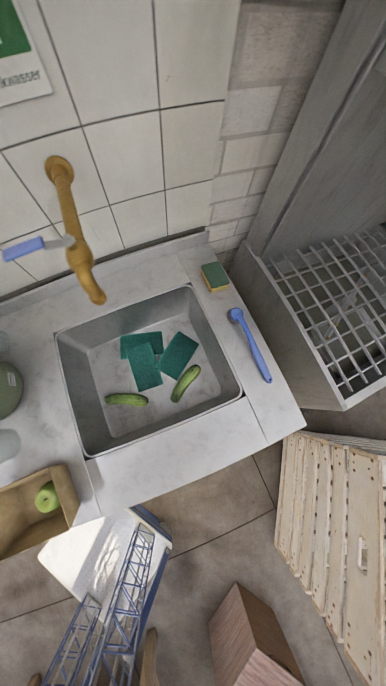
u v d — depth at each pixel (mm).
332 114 268
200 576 1016
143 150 335
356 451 651
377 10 177
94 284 249
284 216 472
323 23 241
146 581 661
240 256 722
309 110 304
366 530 542
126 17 187
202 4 194
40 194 335
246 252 674
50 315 554
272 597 977
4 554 325
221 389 688
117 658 438
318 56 278
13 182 298
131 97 258
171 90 265
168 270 599
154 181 402
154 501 1144
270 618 881
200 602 973
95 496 420
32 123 242
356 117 274
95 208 408
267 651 689
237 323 542
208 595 984
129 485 428
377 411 1300
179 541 1075
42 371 505
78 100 240
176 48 224
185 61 239
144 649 835
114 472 436
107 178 359
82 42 193
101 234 480
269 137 394
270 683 638
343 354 742
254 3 208
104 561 899
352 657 467
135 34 201
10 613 933
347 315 794
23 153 269
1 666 851
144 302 584
